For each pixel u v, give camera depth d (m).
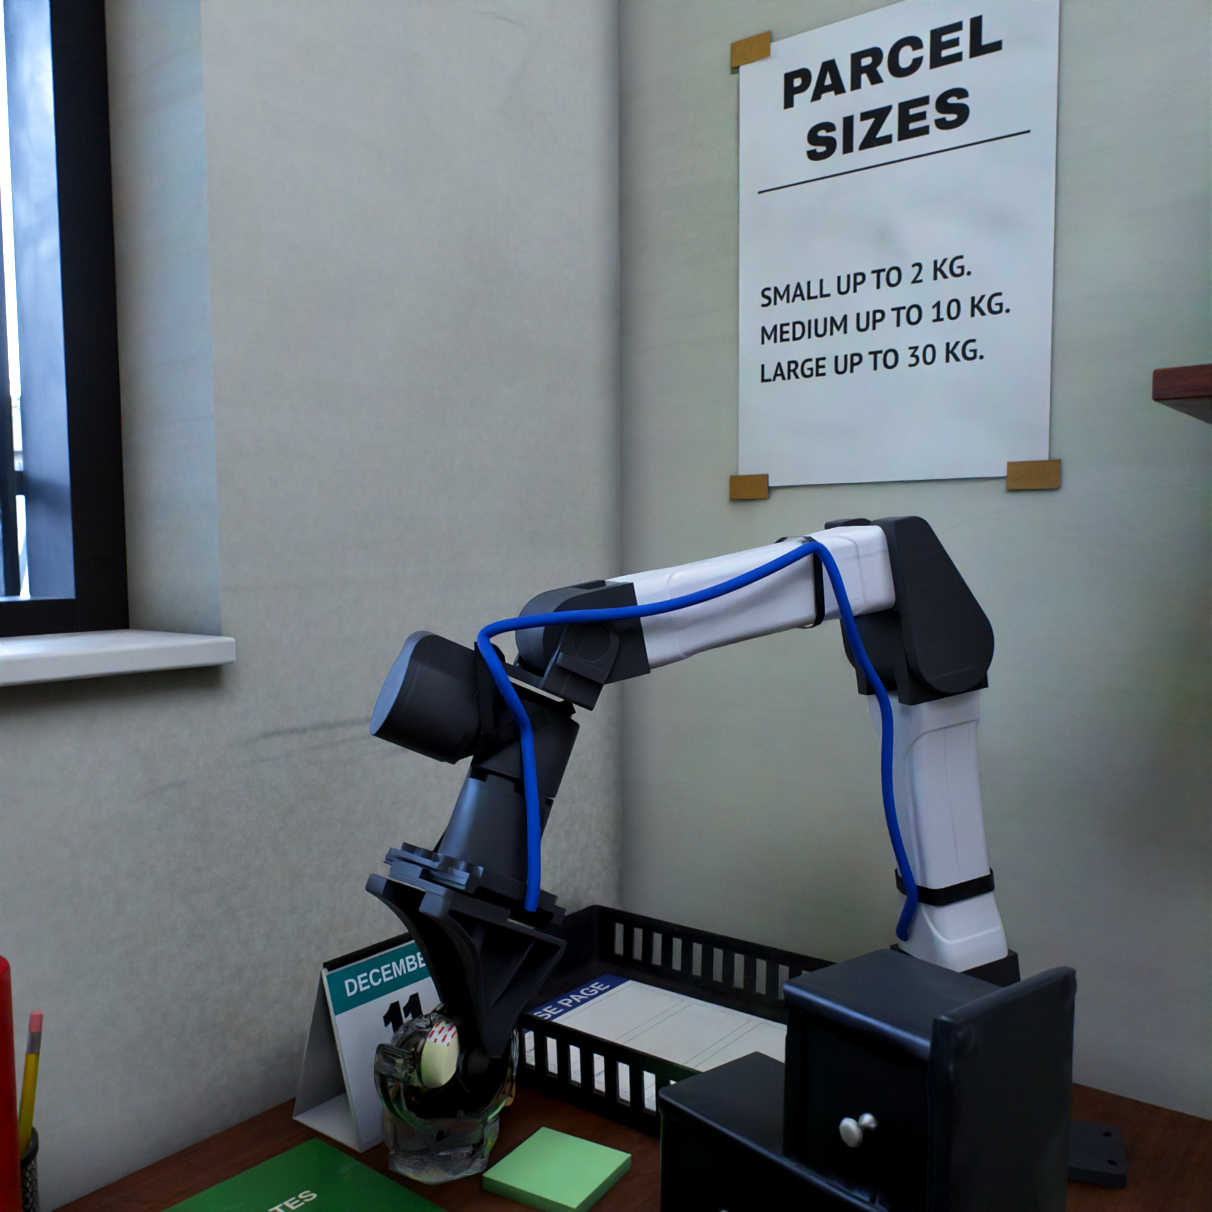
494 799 0.667
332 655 0.927
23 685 0.731
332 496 0.920
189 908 0.833
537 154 1.095
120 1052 0.795
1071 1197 0.760
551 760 0.681
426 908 0.626
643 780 1.230
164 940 0.818
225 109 0.828
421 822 1.014
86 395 0.888
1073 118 0.913
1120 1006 0.936
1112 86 0.893
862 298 1.033
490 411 1.060
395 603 0.978
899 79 0.998
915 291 1.002
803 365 1.075
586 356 1.168
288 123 0.871
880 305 1.023
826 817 1.094
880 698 0.749
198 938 0.840
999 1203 0.526
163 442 0.876
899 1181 0.544
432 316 0.997
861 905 1.077
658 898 1.228
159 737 0.808
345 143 0.914
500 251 1.061
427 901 0.628
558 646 0.665
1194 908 0.895
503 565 1.083
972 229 0.967
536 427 1.112
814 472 1.075
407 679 0.651
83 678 0.745
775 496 1.106
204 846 0.841
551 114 1.109
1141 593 0.905
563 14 1.116
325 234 0.903
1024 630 0.964
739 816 1.156
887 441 1.027
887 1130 0.549
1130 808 0.921
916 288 1.001
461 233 1.020
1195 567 0.879
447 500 1.021
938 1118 0.502
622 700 1.241
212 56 0.817
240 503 0.852
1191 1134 0.839
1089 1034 0.953
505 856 0.661
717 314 1.133
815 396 1.069
